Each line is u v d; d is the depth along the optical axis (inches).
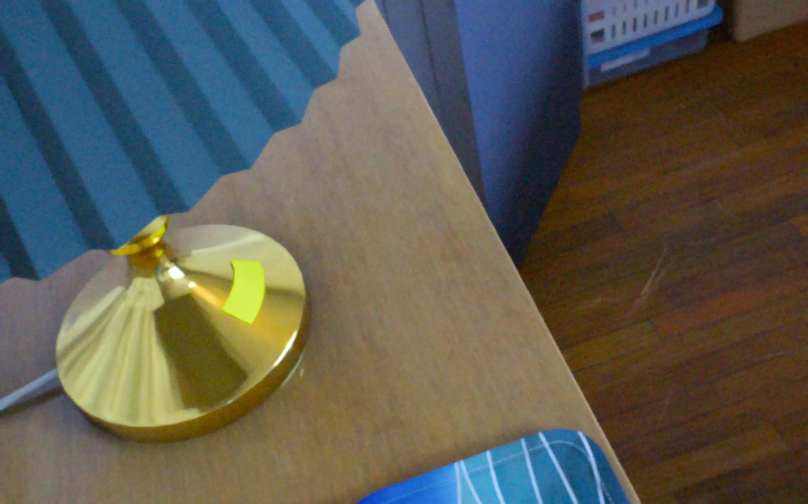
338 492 20.61
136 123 13.70
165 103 14.01
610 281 79.61
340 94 29.47
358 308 23.83
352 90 29.50
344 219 25.93
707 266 78.90
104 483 21.79
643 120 91.36
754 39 96.10
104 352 22.40
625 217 83.87
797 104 89.18
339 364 22.81
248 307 22.57
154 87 13.90
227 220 26.70
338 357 22.95
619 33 91.39
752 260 78.52
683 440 69.21
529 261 82.50
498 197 73.85
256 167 27.94
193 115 14.22
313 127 28.67
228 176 27.89
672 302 77.17
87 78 13.48
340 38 16.18
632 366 73.93
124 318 22.29
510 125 73.35
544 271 81.50
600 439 20.35
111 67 13.46
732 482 66.55
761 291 76.40
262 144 14.84
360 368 22.63
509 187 75.73
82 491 21.75
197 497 21.13
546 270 81.54
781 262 77.90
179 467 21.71
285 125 15.06
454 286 23.75
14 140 13.34
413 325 23.18
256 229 26.27
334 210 26.23
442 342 22.71
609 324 76.83
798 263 77.55
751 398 70.46
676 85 93.73
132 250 20.88
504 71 70.11
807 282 76.21
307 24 15.50
